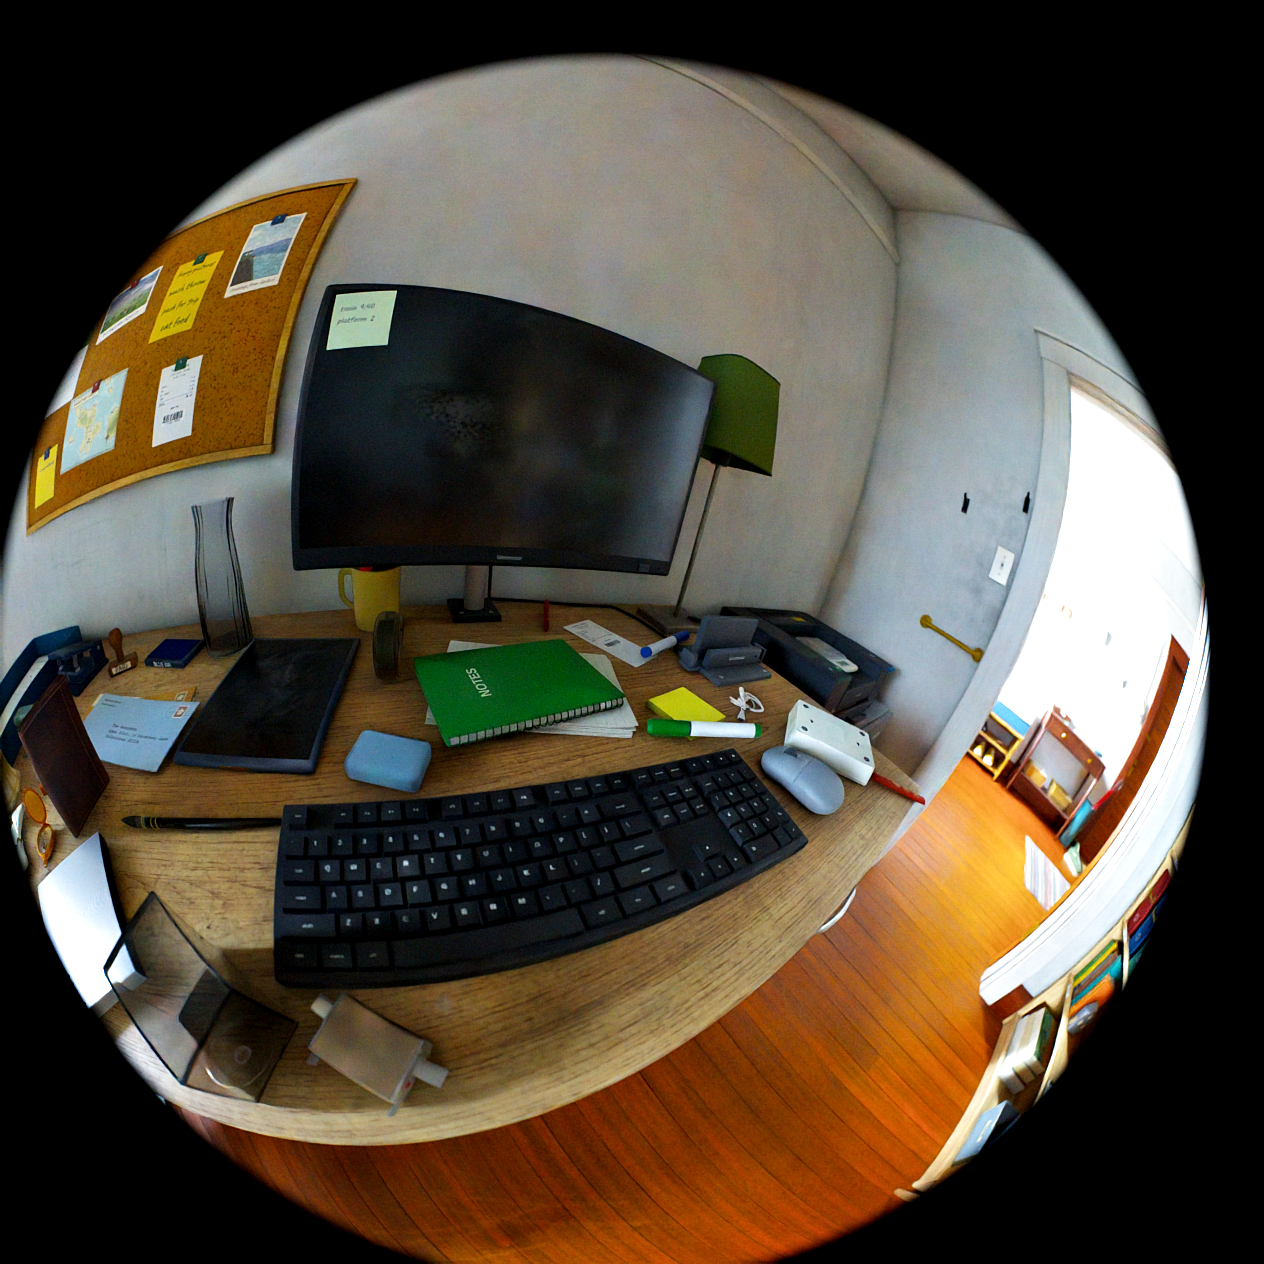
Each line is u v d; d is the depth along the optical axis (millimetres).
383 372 243
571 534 440
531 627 603
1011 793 1772
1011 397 444
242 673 313
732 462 684
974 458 668
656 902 225
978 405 577
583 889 223
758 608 994
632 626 701
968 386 578
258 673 323
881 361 791
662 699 475
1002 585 686
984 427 591
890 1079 372
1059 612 1448
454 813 247
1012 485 571
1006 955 526
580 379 337
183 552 321
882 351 767
